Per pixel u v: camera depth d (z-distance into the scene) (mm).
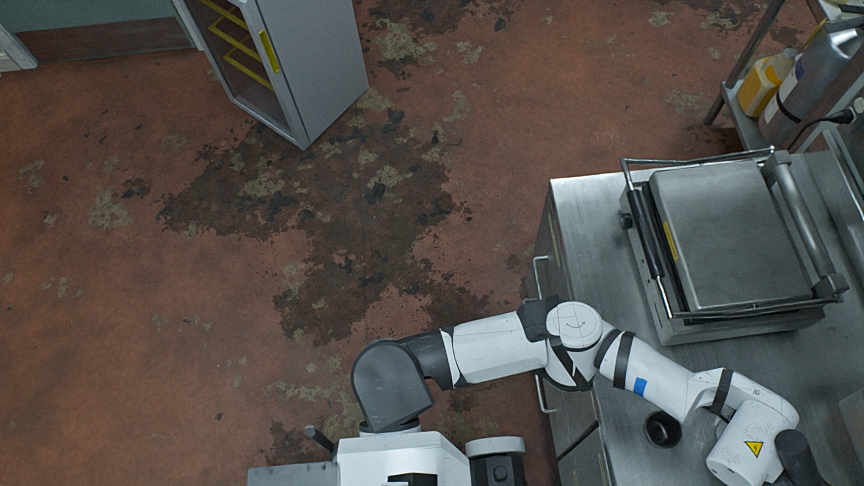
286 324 2395
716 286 1250
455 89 2886
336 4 2375
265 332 2383
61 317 2449
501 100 2845
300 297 2443
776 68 2274
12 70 3061
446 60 2970
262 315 2416
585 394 1436
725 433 785
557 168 2664
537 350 883
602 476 1352
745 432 765
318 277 2479
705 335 1317
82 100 2955
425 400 846
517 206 2588
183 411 2259
